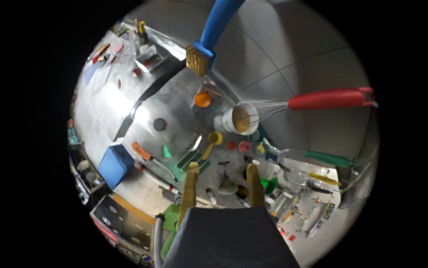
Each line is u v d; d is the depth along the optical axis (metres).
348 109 0.097
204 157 0.421
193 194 0.082
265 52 0.196
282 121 0.416
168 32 0.233
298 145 0.458
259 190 0.092
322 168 1.216
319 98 0.065
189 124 0.299
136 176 0.906
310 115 0.261
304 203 1.262
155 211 0.994
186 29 0.208
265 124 0.545
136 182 0.897
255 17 0.096
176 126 0.274
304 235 0.632
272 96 0.339
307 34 0.060
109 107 0.216
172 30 0.218
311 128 0.299
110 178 0.479
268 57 0.207
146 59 0.277
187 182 0.105
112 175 0.507
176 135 0.276
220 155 0.504
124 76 0.235
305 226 0.803
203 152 0.465
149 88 0.335
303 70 0.161
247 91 0.413
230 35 0.193
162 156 0.267
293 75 0.201
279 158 0.563
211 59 0.125
